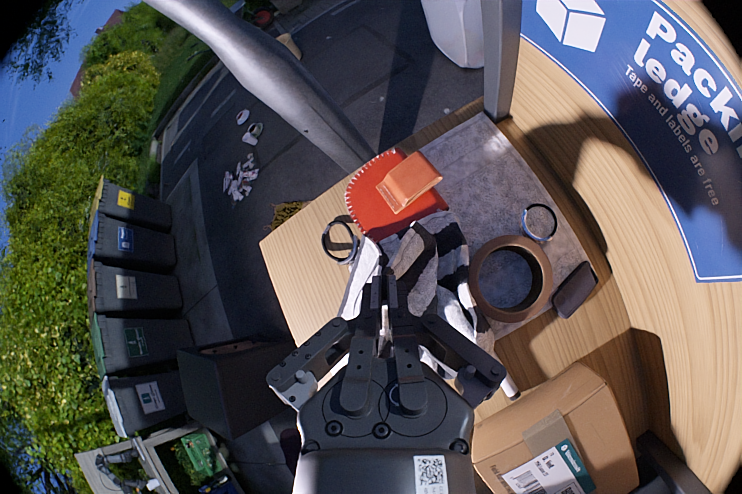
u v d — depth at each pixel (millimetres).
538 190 276
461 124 320
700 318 80
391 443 85
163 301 1809
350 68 1516
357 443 86
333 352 149
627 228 171
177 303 1957
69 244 1479
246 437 1622
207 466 1393
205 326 1859
